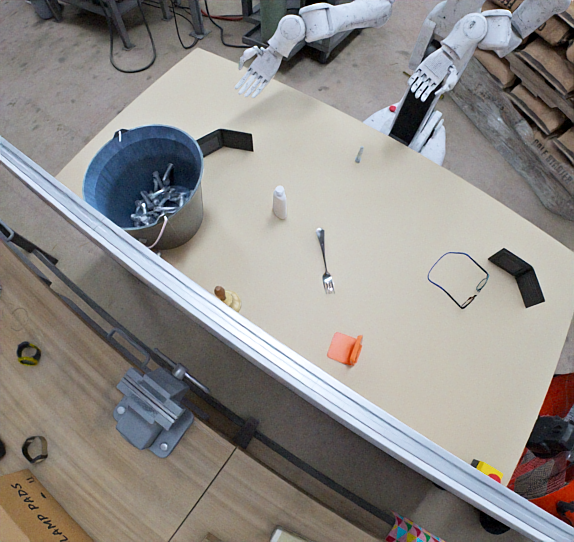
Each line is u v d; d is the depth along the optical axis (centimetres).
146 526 64.7
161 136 86.4
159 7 265.0
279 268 96.1
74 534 60.3
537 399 83.6
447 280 95.3
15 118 222.4
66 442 70.2
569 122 184.2
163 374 68.3
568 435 100.2
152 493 67.3
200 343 169.2
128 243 33.8
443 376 86.3
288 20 84.1
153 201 98.0
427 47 107.3
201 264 96.3
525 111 185.6
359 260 97.1
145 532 64.3
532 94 180.4
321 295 93.6
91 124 217.7
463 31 75.6
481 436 80.8
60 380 75.0
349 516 123.9
